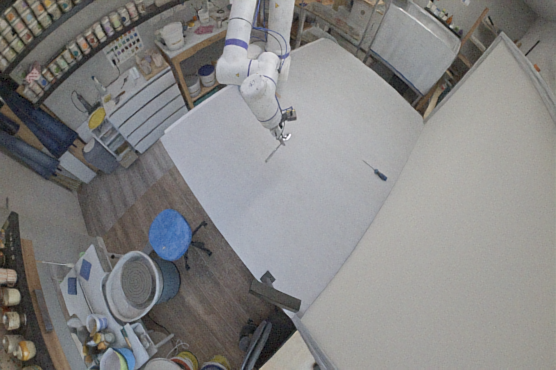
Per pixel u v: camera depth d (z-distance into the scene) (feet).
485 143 1.228
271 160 3.478
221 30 5.318
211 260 5.505
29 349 0.860
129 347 2.896
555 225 0.305
